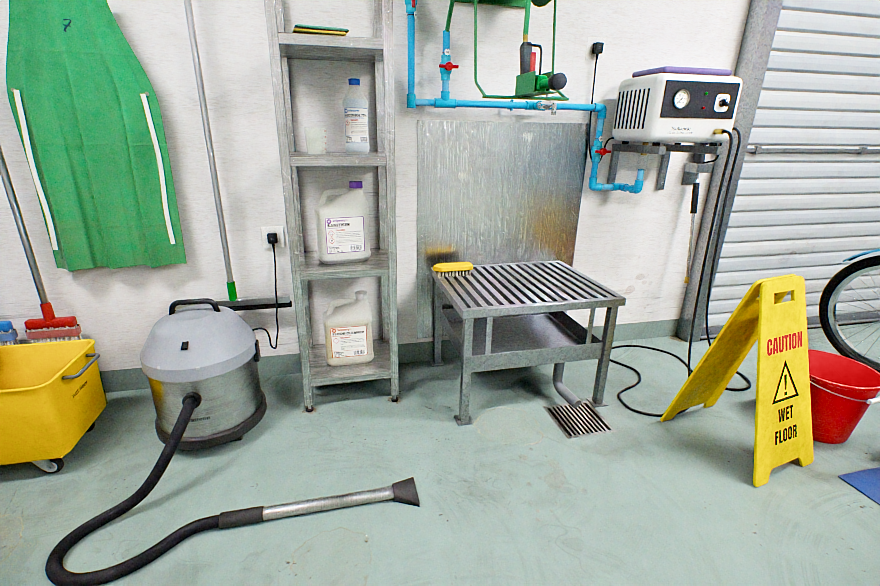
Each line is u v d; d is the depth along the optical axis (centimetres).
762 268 226.7
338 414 166.6
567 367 202.4
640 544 115.8
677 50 183.4
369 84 161.5
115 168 147.8
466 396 159.2
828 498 131.5
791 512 126.4
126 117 141.5
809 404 142.5
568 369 200.7
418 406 172.2
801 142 205.8
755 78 185.8
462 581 105.6
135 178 147.0
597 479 137.3
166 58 145.2
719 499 130.5
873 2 189.8
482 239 192.0
